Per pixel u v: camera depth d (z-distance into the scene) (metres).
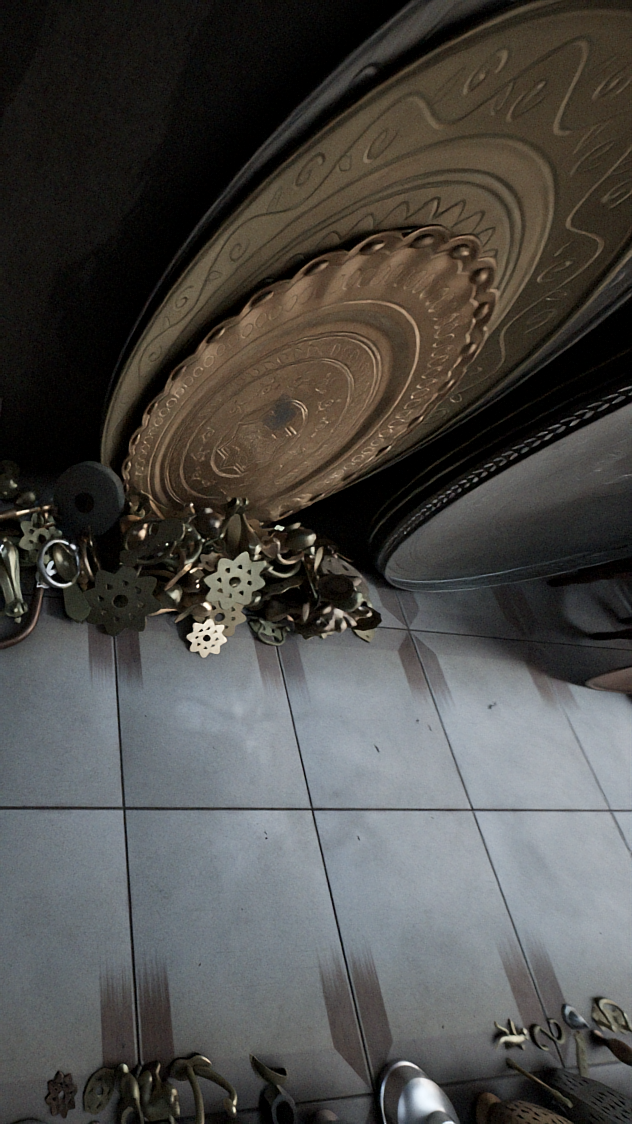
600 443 0.447
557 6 0.209
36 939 0.442
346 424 0.466
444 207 0.291
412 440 0.480
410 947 0.510
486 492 0.523
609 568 0.740
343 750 0.595
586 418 0.396
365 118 0.249
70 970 0.437
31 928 0.445
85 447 0.626
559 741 0.675
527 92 0.239
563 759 0.662
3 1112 0.387
